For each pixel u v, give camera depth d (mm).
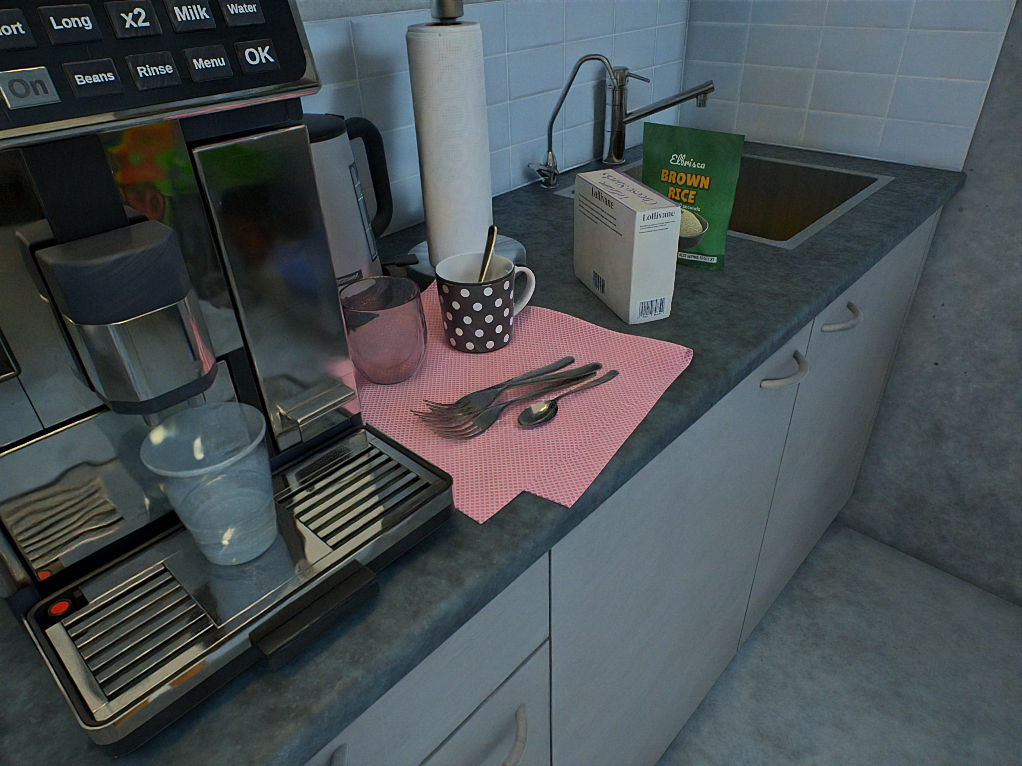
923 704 1314
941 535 1553
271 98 384
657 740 1085
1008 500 1418
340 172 747
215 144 395
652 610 837
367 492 482
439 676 515
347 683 408
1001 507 1434
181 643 380
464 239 855
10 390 361
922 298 1368
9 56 298
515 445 592
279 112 417
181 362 376
